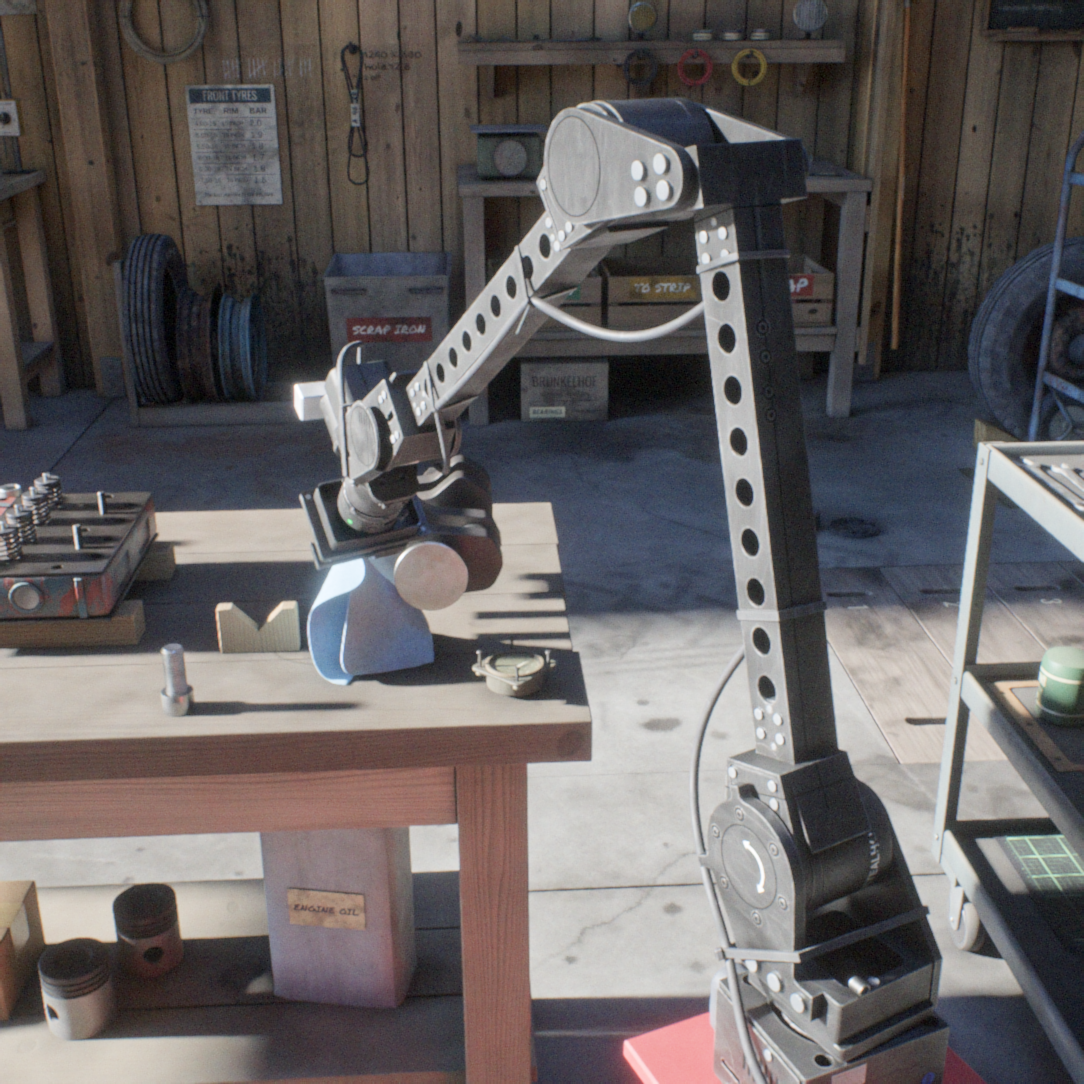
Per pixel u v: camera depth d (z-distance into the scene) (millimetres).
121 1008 1634
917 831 2491
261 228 5262
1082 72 5237
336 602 1337
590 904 2293
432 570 1349
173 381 4875
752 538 733
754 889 729
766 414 694
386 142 5174
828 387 5022
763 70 4914
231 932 1767
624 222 753
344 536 1229
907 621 3345
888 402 5196
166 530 1722
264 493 4253
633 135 690
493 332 914
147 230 5238
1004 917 1953
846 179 4696
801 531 711
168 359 4802
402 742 1253
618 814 2548
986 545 1987
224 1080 1523
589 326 823
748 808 719
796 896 700
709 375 5592
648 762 2724
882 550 3780
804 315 4879
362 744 1251
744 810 722
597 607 3430
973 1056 1956
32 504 1471
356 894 1574
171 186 5184
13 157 5111
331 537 1211
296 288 5356
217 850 2446
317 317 5404
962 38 5163
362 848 1549
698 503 4147
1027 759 1800
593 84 5154
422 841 2469
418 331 4799
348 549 1224
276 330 5412
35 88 5026
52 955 1589
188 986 1670
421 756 1259
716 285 710
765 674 726
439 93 5119
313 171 5196
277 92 5082
